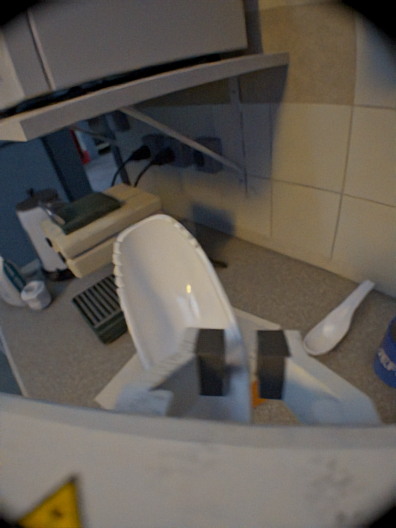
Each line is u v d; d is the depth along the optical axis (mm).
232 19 349
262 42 413
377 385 385
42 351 562
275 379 82
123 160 979
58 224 435
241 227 717
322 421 55
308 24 346
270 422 380
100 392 466
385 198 417
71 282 734
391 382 370
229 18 345
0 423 50
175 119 666
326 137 433
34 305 649
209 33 336
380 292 517
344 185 458
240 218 701
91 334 576
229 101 530
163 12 283
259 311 541
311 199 523
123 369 494
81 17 231
